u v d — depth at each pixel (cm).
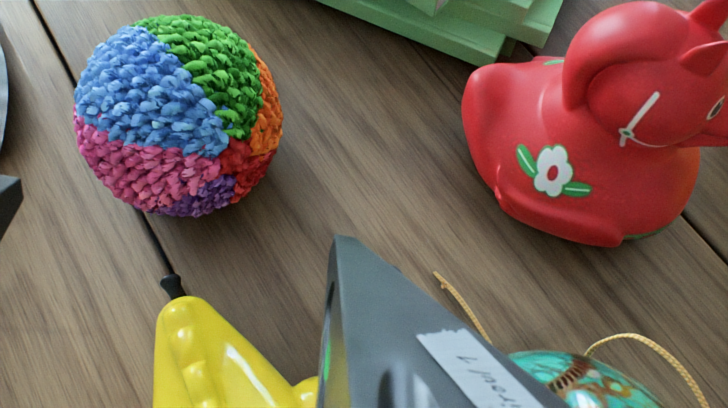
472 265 22.7
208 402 15.7
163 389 17.1
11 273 22.3
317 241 23.0
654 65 16.5
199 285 22.2
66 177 24.0
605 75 17.6
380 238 23.1
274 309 21.8
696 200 24.1
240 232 23.1
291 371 20.9
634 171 19.5
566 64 18.4
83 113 18.8
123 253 22.7
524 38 24.9
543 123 20.4
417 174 24.3
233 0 28.2
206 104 18.2
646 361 21.3
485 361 8.3
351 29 27.5
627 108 17.2
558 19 28.0
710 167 24.8
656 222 20.3
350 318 8.7
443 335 8.7
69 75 26.5
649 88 16.6
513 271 22.6
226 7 28.0
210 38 19.4
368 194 23.9
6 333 21.3
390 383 7.6
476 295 22.2
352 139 25.0
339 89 26.1
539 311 22.0
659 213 20.1
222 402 16.3
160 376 17.4
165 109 17.9
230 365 17.2
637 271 22.7
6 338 21.2
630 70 16.9
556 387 13.8
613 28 16.8
